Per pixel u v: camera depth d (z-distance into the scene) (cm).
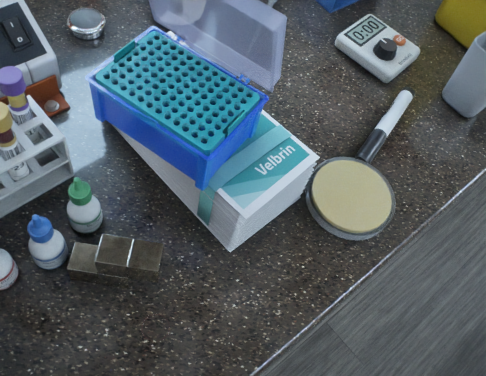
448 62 66.3
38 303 42.1
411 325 142.9
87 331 41.5
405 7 71.1
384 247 50.0
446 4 67.2
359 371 133.8
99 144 51.2
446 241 159.5
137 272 40.4
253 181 43.7
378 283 148.2
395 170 55.3
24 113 43.2
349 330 139.4
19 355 39.7
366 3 70.1
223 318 43.8
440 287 150.6
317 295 46.3
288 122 56.5
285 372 130.8
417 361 137.6
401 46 63.1
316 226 50.1
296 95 58.9
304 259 48.0
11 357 39.6
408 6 71.3
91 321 42.0
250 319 44.2
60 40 57.8
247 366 42.0
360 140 56.8
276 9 66.4
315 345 135.7
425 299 147.8
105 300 43.1
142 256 40.2
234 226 43.7
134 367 40.6
